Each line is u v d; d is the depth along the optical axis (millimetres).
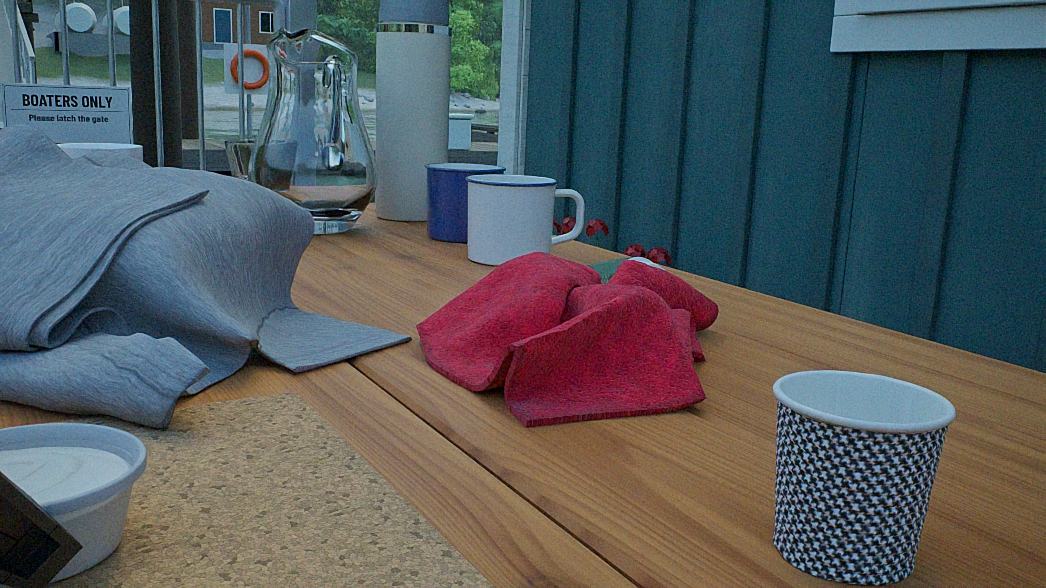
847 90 1805
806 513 318
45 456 320
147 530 325
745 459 424
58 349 459
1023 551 344
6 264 484
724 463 418
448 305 605
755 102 2021
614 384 493
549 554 328
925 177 1689
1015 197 1543
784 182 1989
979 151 1593
